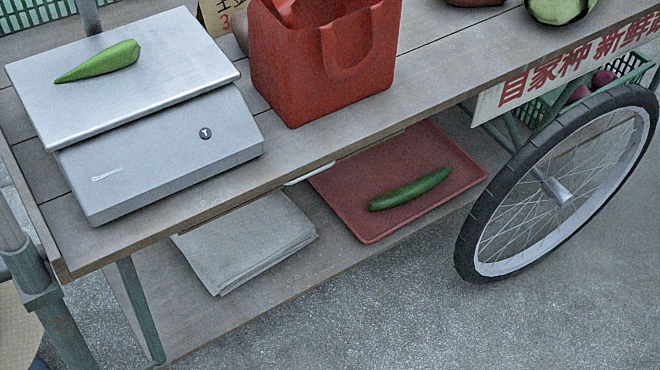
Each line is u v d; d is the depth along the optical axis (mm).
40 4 1250
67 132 963
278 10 1084
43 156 1073
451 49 1263
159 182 992
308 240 1560
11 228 862
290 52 999
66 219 998
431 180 1662
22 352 1389
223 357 1667
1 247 886
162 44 1088
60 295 981
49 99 1004
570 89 1579
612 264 1865
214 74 1047
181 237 1522
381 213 1637
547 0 1259
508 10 1346
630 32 1516
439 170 1680
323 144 1105
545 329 1736
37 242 1864
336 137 1115
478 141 1796
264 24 1034
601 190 1806
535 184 2037
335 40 1008
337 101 1136
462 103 1800
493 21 1319
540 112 1770
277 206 1583
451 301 1780
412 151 1766
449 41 1278
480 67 1234
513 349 1699
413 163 1740
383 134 1141
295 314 1745
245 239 1521
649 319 1761
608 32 1336
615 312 1771
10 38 1250
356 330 1721
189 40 1096
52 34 1261
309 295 1781
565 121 1376
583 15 1294
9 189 1976
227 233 1530
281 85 1070
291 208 1581
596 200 1815
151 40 1094
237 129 1043
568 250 1890
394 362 1669
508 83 1371
